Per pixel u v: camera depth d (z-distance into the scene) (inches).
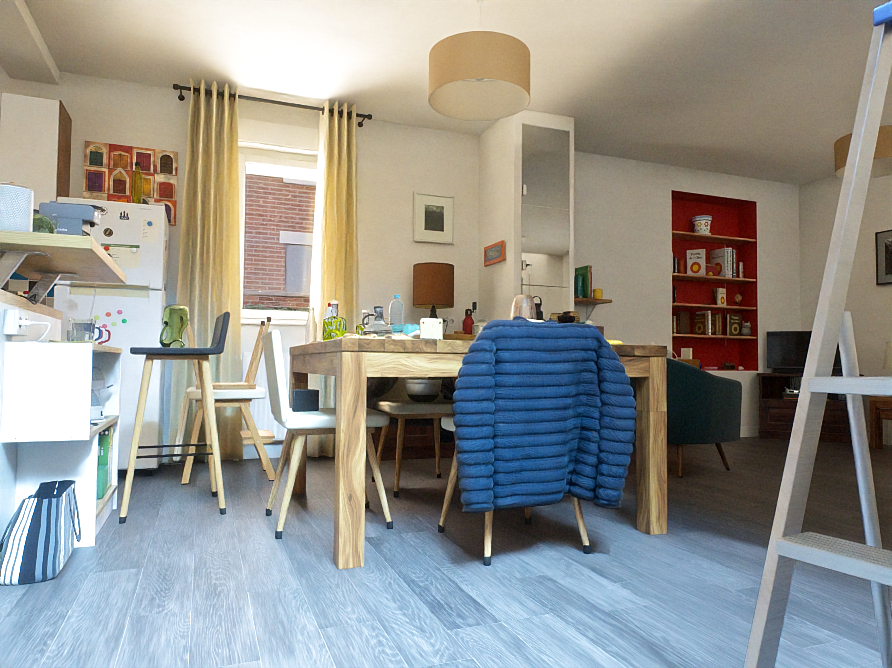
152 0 129.38
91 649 57.97
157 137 169.17
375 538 95.75
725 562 85.51
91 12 134.02
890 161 166.09
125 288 145.54
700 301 247.23
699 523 106.71
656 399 100.29
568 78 162.80
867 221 229.04
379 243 190.73
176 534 96.98
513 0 128.23
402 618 65.68
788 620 66.06
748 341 249.30
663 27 137.93
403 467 161.98
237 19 136.24
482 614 66.92
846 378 34.00
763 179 248.65
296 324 179.73
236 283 168.43
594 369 87.41
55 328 108.42
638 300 225.04
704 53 149.20
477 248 202.61
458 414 79.78
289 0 128.94
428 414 131.41
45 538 75.72
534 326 84.48
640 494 101.34
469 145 202.81
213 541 93.36
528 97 123.24
